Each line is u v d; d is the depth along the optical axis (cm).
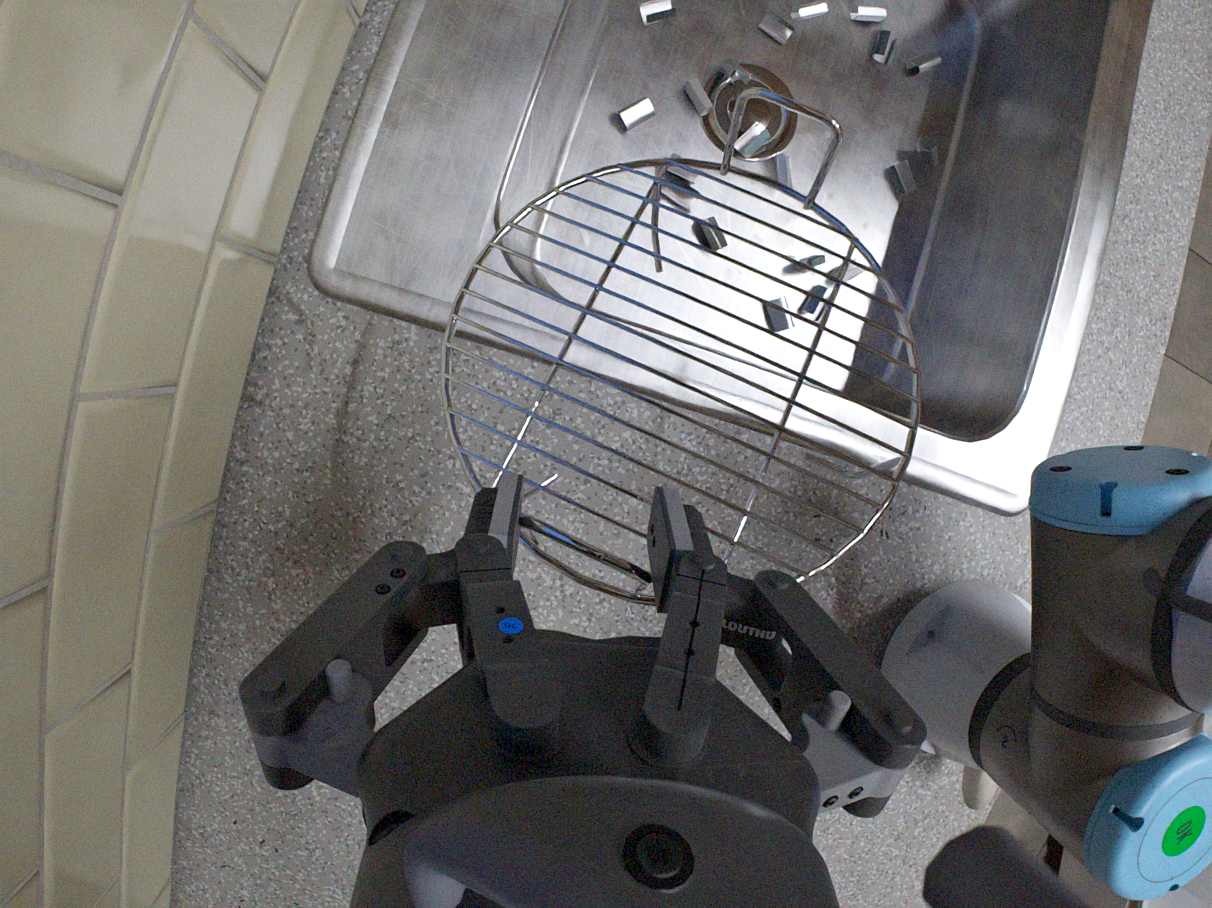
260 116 27.6
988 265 47.9
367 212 35.6
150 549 30.0
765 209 54.7
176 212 23.8
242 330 33.6
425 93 34.9
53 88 14.9
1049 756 28.1
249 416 36.9
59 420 20.3
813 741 12.5
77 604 24.0
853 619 42.6
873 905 47.0
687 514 19.6
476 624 12.8
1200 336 140.1
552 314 37.6
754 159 53.8
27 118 14.4
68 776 25.1
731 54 52.4
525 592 40.1
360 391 37.3
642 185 53.4
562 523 39.7
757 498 40.6
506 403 24.8
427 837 6.0
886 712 12.4
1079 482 25.1
